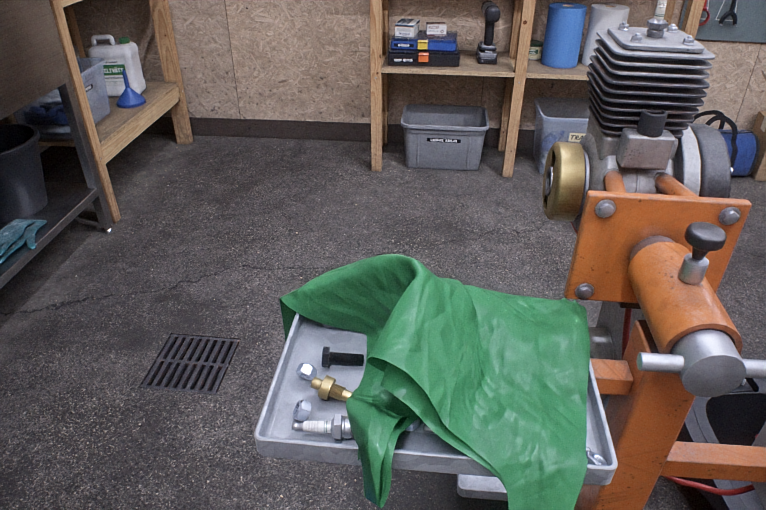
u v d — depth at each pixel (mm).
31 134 1907
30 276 1950
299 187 2489
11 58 1571
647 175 688
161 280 1931
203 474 1308
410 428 519
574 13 2232
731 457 646
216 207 2346
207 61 2751
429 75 2676
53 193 2031
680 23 2411
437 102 2745
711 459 644
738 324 1732
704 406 1224
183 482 1290
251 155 2769
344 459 493
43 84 1713
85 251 2079
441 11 2511
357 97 2774
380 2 2207
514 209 2325
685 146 685
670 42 634
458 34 2558
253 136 2950
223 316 1775
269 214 2296
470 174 2590
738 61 2482
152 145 2880
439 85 2698
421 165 2626
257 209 2330
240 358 1623
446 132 2507
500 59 2464
